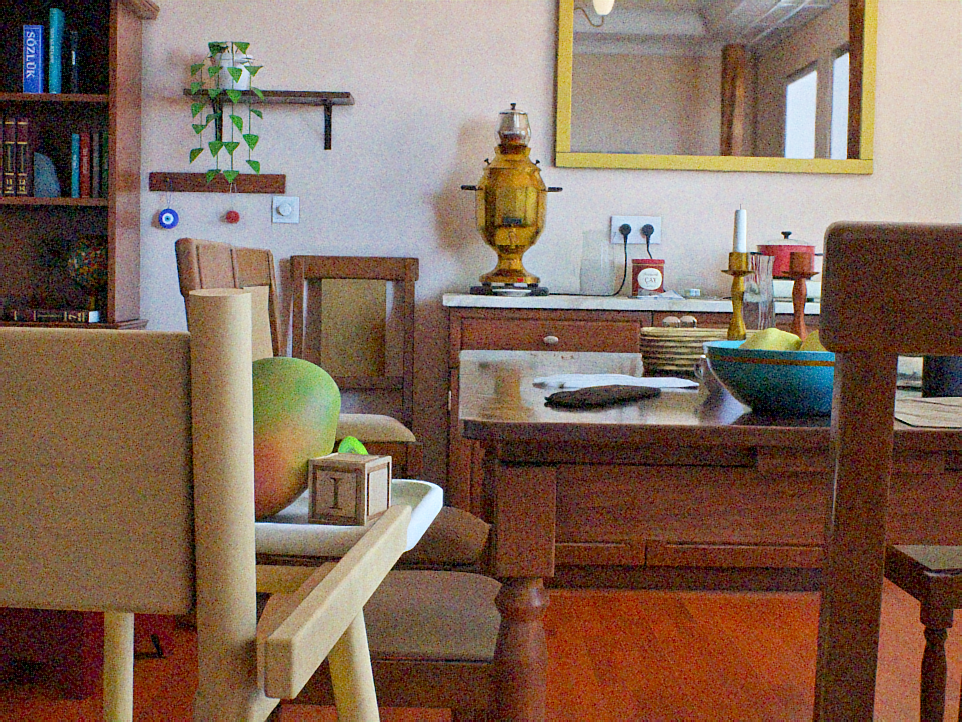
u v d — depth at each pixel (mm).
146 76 4488
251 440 696
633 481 1699
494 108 4511
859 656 844
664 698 3149
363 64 4496
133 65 4353
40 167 4283
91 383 702
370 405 4563
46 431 705
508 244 4294
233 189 4500
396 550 1006
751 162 4507
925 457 1650
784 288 4180
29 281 4490
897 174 4544
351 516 1122
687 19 4487
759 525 1705
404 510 1056
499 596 1705
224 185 4499
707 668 3395
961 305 801
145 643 3512
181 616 3681
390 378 4469
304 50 4491
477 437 1613
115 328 4127
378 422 4160
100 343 700
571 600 4071
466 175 4523
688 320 2706
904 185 4547
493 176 4283
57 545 708
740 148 4514
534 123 4516
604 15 4482
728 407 1823
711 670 3378
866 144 4509
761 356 1687
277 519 1150
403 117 4509
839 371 822
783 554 4167
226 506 689
